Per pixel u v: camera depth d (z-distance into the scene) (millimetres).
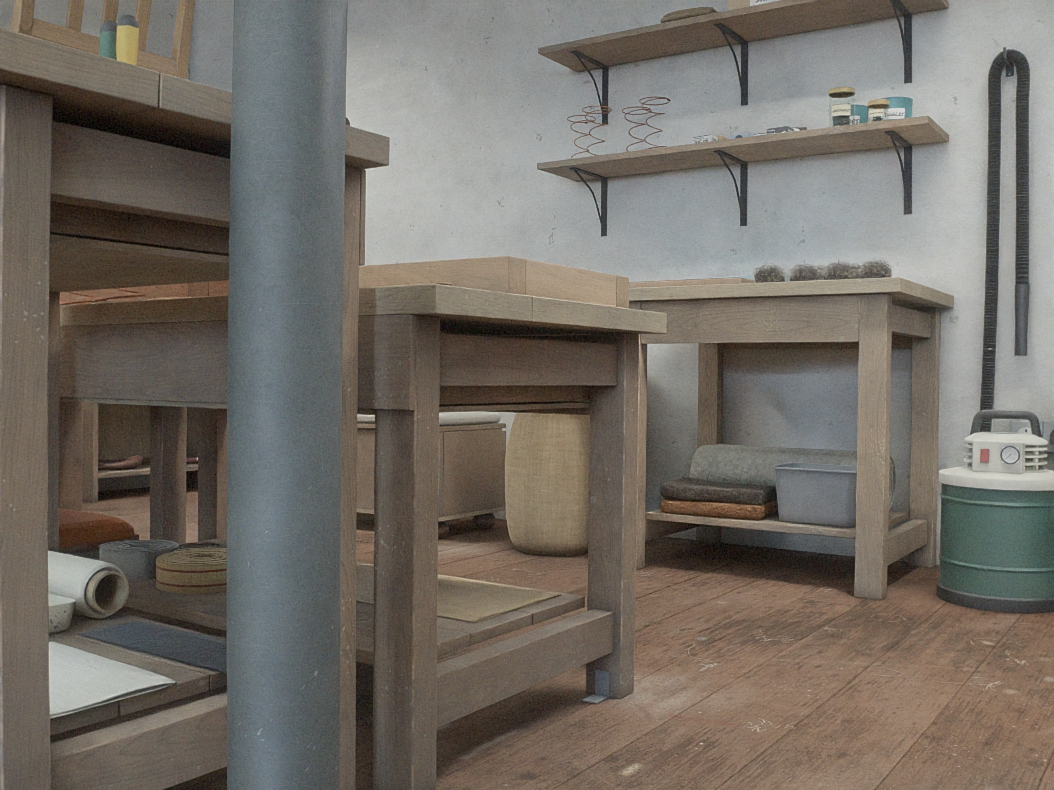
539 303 1443
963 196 2988
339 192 989
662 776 1403
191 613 1619
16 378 909
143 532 3479
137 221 1093
